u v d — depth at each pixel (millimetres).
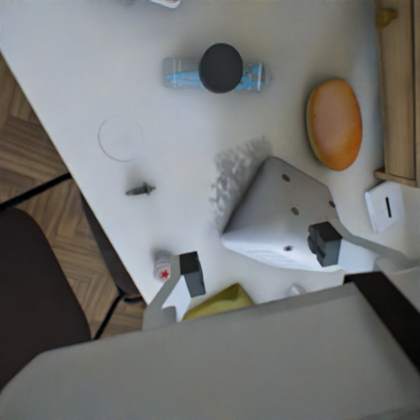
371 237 571
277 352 78
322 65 424
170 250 489
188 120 414
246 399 70
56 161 1063
